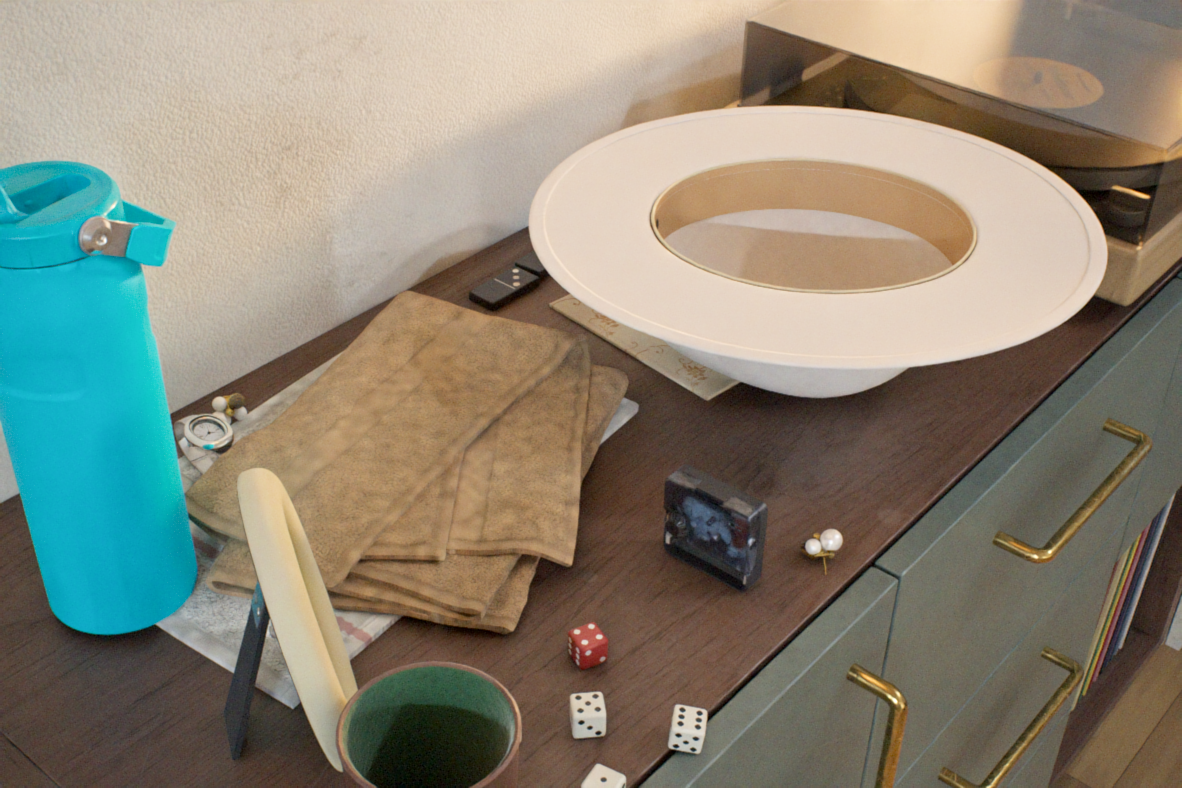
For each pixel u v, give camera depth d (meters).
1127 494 1.146
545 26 1.037
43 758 0.678
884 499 0.846
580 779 0.674
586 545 0.808
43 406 0.654
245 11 0.830
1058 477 0.965
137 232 0.639
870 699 0.837
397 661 0.733
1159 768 1.712
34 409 0.656
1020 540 0.899
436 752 0.634
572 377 0.902
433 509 0.791
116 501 0.692
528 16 1.019
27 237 0.610
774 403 0.923
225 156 0.860
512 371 0.899
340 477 0.796
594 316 0.999
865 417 0.912
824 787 0.835
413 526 0.779
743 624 0.760
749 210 0.985
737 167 0.969
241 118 0.858
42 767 0.674
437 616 0.747
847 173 0.968
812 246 0.997
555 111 1.084
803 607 0.771
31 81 0.744
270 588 0.592
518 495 0.804
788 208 0.986
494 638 0.748
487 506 0.799
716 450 0.882
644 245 0.882
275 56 0.860
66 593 0.724
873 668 0.819
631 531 0.819
